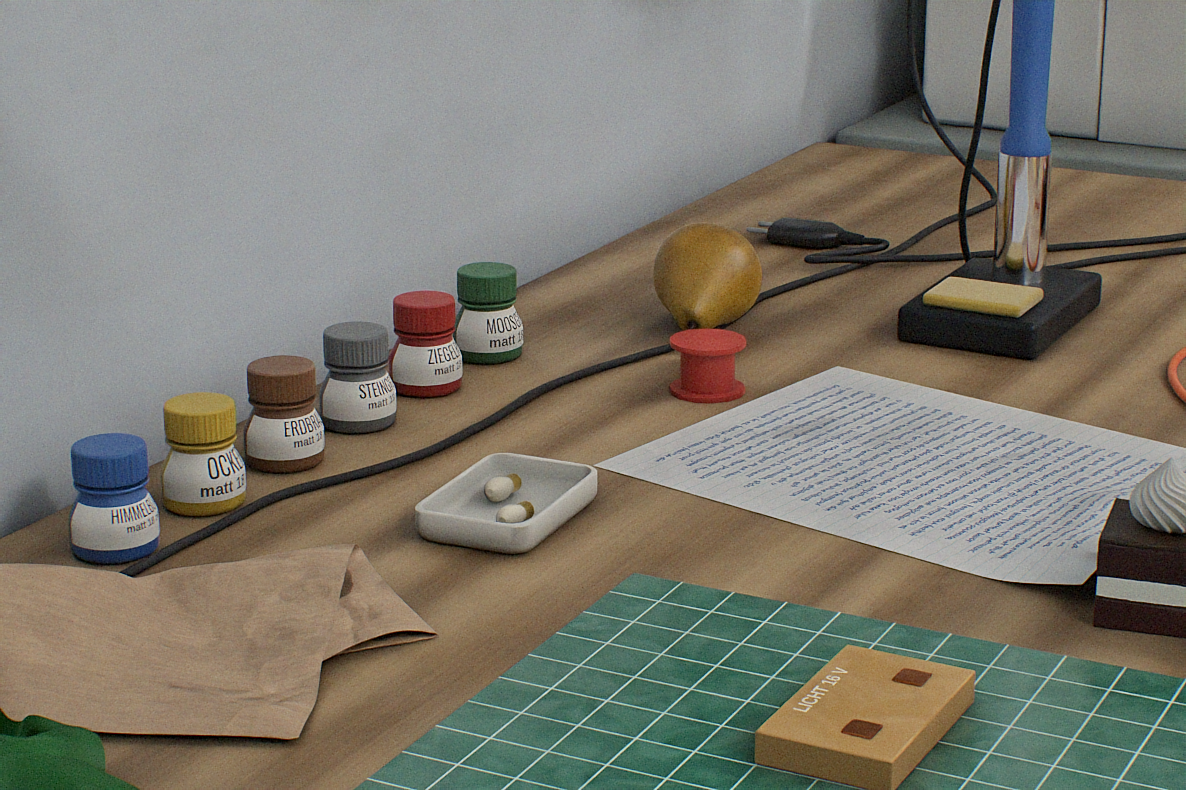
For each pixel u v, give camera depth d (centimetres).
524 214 159.1
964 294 144.1
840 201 178.1
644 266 161.3
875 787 90.7
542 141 159.8
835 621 105.6
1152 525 104.7
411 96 144.9
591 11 163.2
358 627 103.9
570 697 98.5
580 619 105.9
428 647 103.8
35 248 117.1
